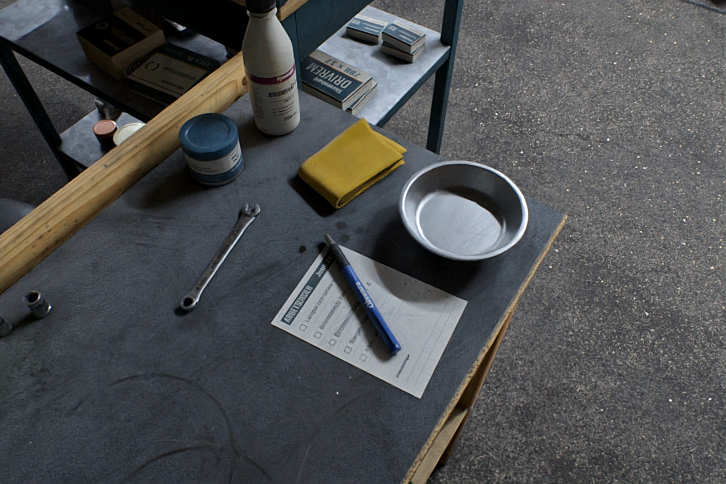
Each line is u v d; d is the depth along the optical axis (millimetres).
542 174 1694
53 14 1293
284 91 623
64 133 1585
